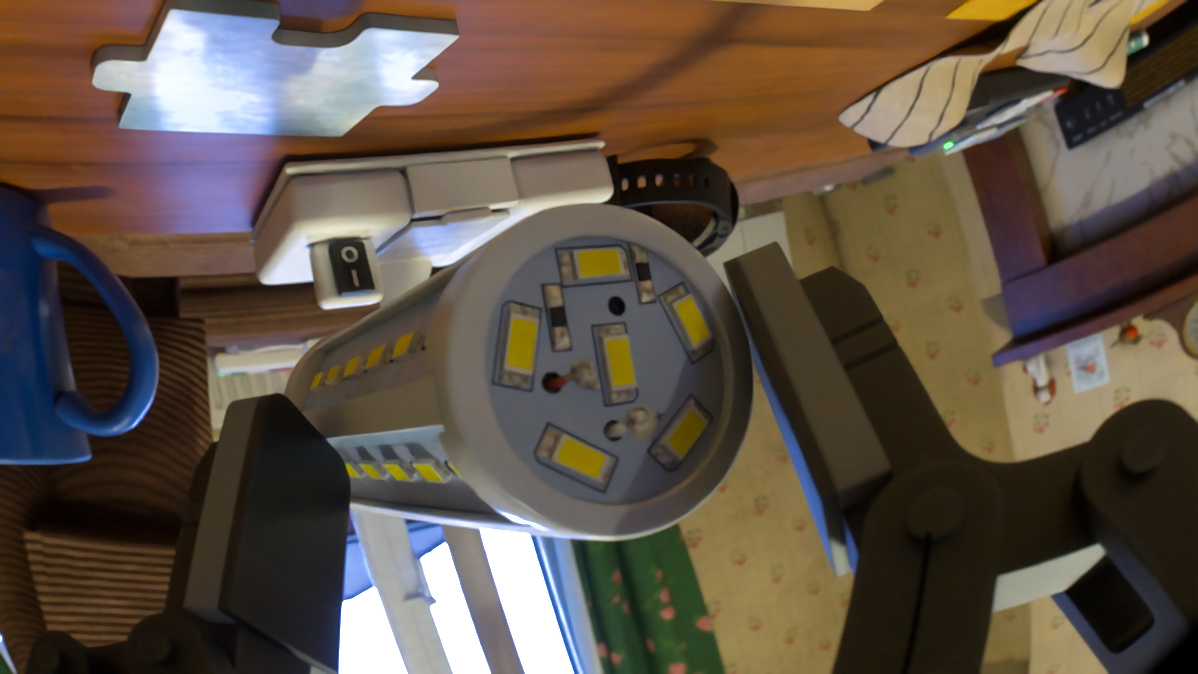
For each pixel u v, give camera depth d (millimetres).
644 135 323
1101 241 1417
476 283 70
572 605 1435
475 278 70
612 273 77
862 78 337
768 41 253
